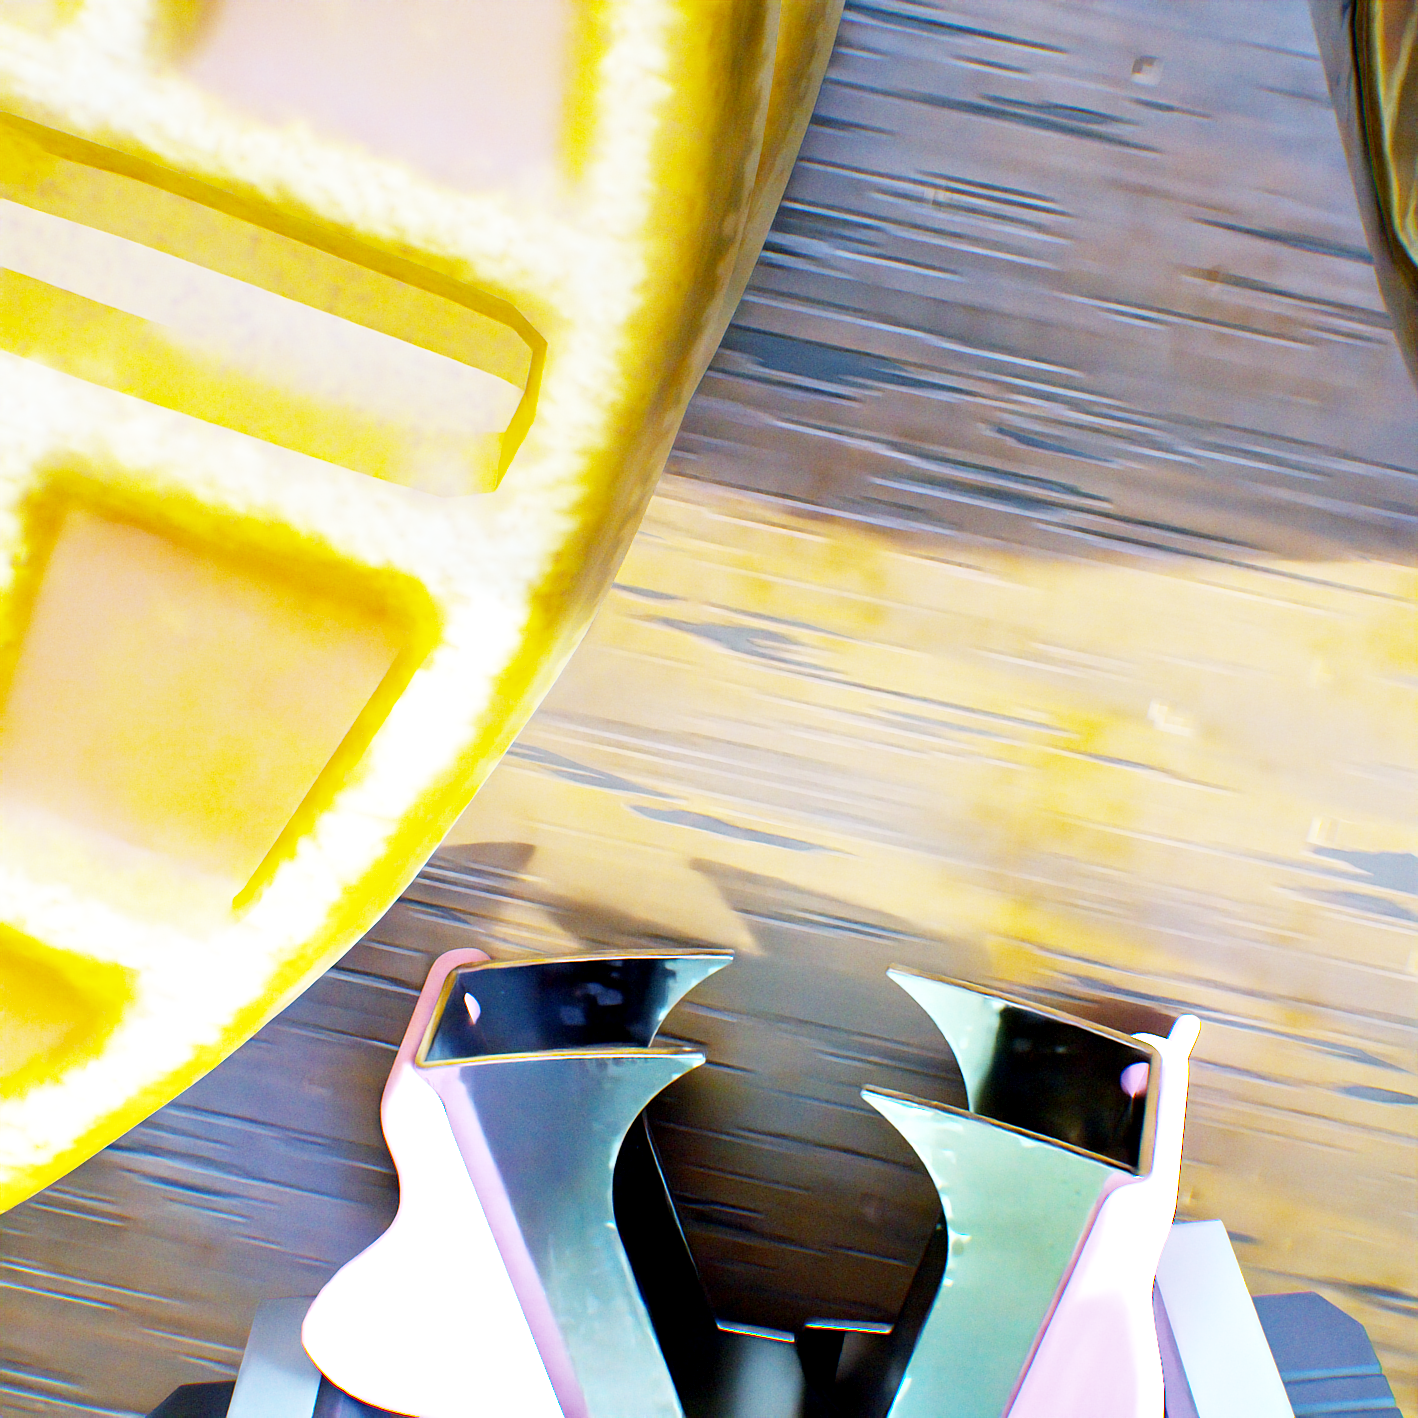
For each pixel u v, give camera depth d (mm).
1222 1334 191
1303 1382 193
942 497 197
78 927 169
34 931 170
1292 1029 209
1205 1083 211
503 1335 197
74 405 158
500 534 158
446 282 155
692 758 206
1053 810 204
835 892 208
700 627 202
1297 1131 212
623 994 196
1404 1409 219
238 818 168
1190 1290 197
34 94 152
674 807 207
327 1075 218
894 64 187
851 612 201
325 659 164
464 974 198
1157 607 198
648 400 157
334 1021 216
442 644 161
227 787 167
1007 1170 186
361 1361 192
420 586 160
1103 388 193
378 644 163
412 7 149
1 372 158
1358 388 191
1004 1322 193
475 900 211
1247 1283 217
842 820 206
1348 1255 215
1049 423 194
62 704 166
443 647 161
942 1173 187
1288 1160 213
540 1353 203
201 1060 173
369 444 159
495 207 152
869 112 188
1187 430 194
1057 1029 193
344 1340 191
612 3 147
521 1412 201
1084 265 190
